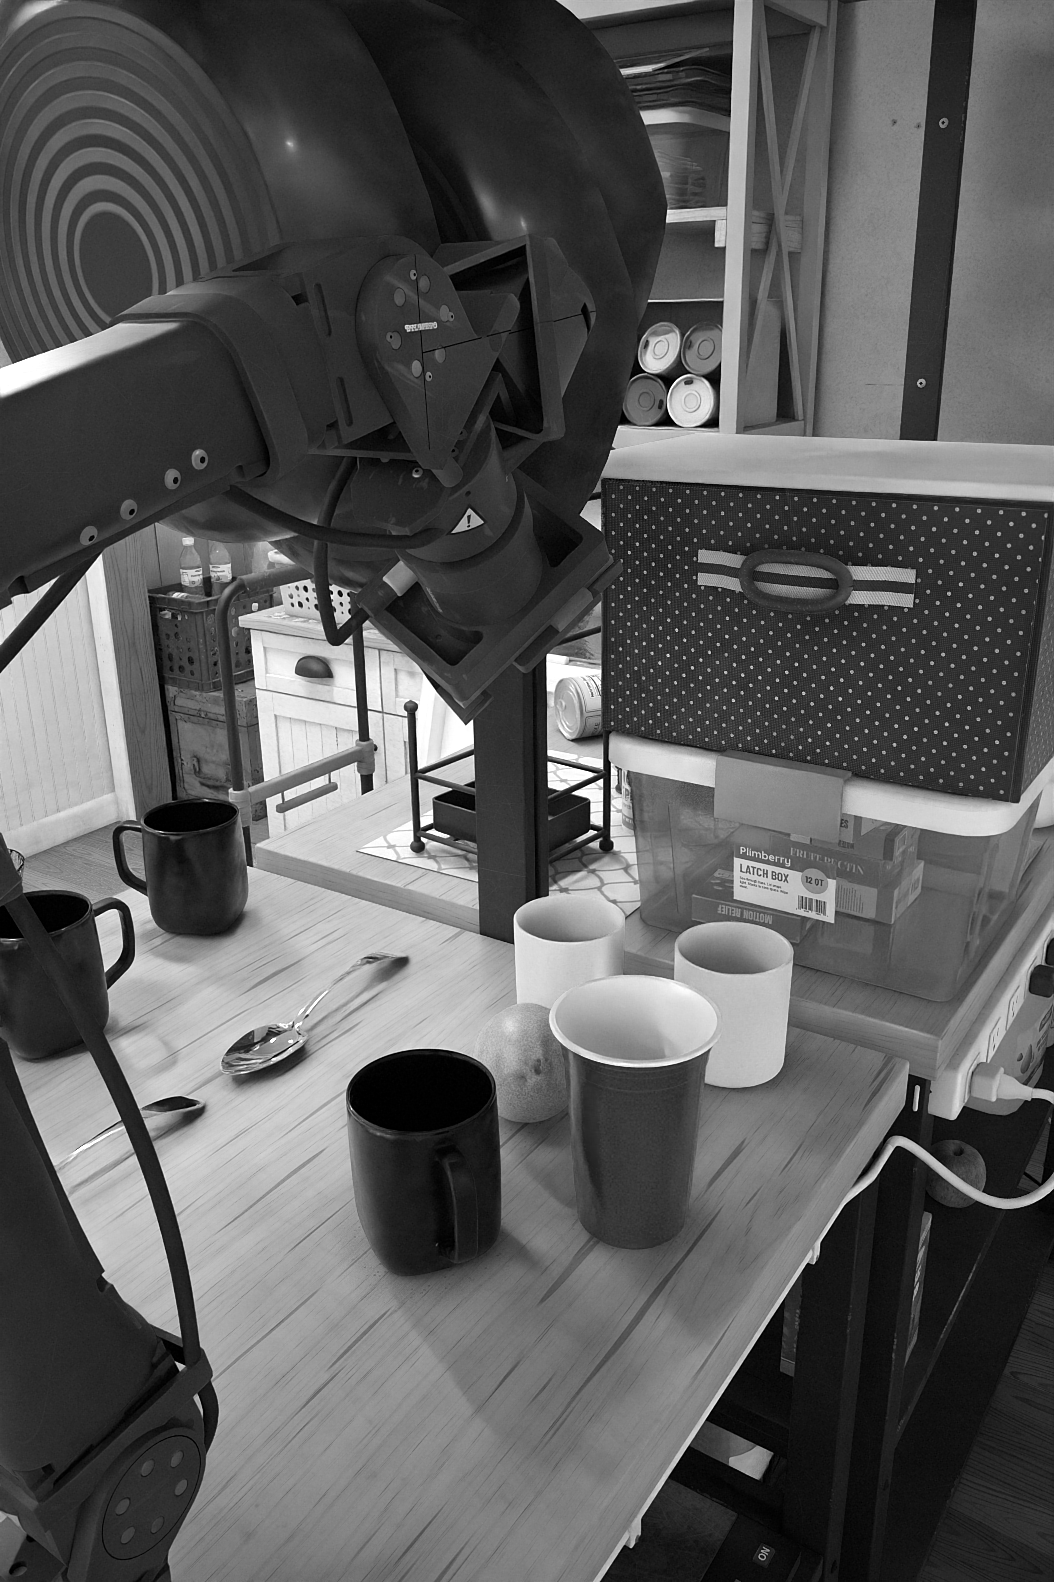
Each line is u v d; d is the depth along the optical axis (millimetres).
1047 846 1245
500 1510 562
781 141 2178
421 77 608
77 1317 411
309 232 524
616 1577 981
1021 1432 1679
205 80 511
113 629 3583
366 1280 699
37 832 3567
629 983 739
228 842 1071
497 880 1063
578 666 2236
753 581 924
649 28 2197
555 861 1227
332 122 511
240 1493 573
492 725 1016
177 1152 810
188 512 639
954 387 2144
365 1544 548
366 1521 558
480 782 1041
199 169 531
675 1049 735
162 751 3816
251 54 508
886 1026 944
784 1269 729
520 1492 571
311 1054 915
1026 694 851
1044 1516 1560
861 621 902
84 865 3492
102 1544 424
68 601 3523
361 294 422
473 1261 712
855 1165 821
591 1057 662
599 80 688
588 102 686
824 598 892
